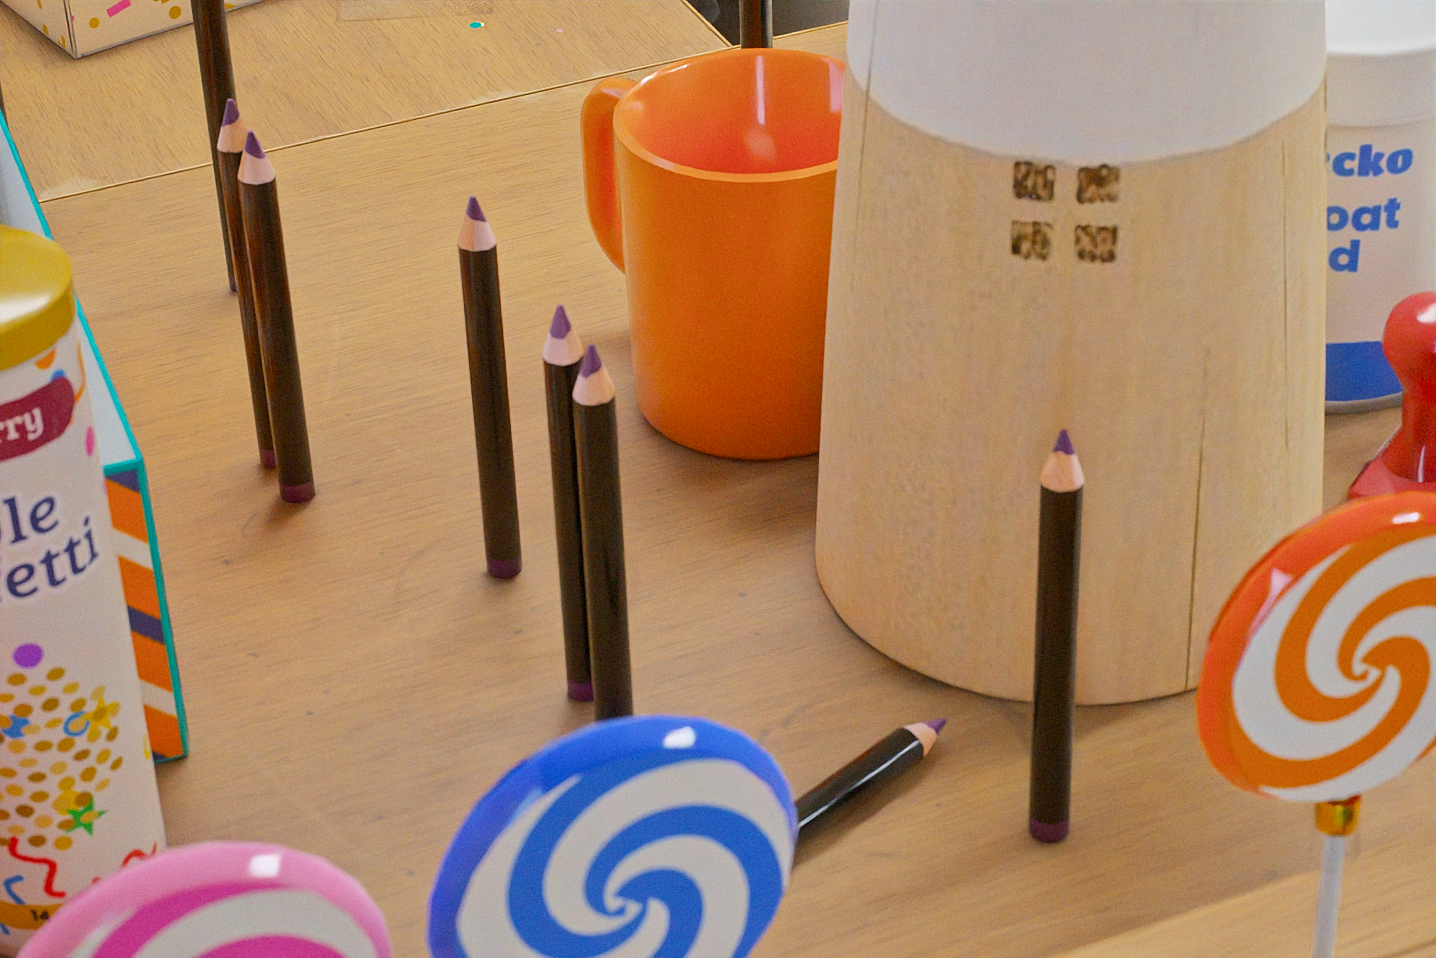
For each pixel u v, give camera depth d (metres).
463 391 0.916
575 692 0.789
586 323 0.947
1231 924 0.641
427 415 0.906
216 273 0.979
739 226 0.834
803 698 0.790
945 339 0.743
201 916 0.485
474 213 0.777
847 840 0.743
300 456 0.861
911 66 0.718
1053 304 0.726
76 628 0.670
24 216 0.864
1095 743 0.771
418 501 0.869
